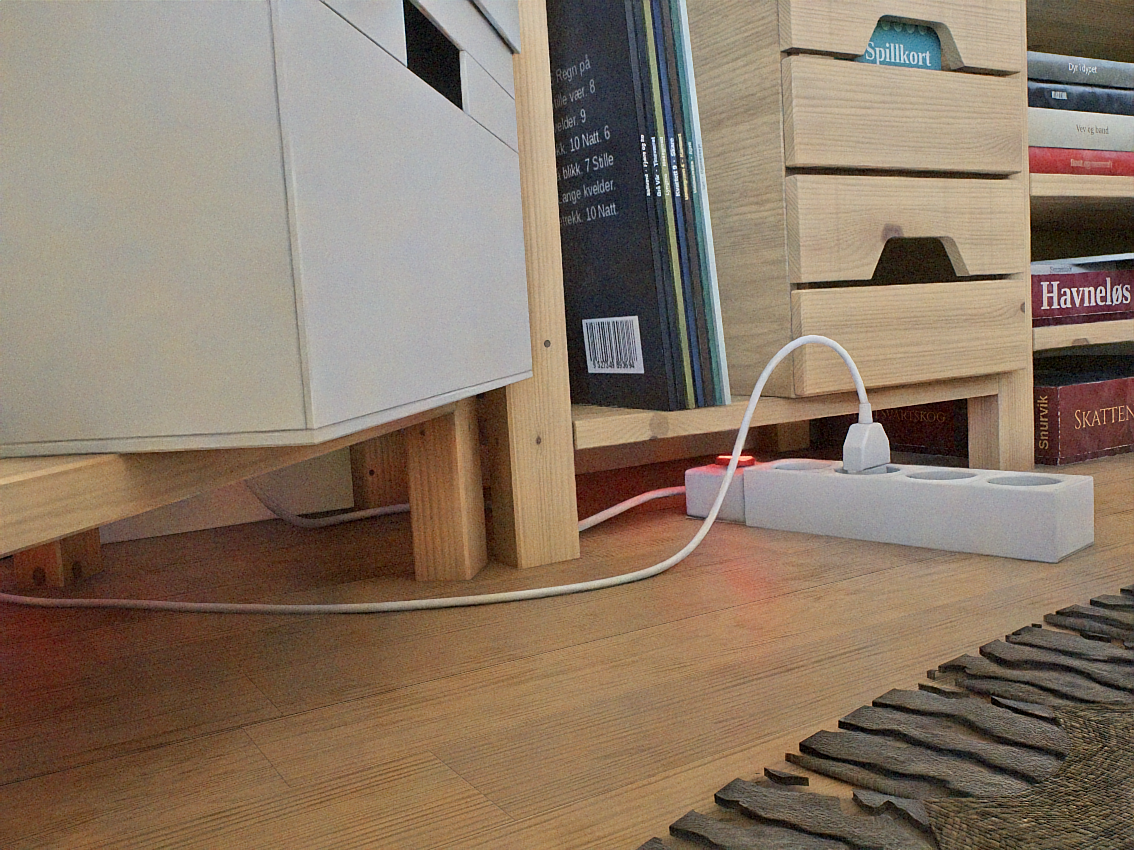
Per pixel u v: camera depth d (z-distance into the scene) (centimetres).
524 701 40.3
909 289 74.7
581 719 38.1
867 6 71.2
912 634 45.5
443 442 59.9
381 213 33.1
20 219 27.8
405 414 34.6
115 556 74.2
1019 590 51.3
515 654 46.2
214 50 26.5
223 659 48.1
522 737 36.8
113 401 27.9
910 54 75.7
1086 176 88.9
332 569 65.6
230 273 27.0
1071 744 32.5
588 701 39.9
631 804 31.1
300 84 27.1
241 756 36.6
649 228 65.4
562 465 63.7
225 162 26.7
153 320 27.5
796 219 69.2
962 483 59.5
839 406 75.5
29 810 33.3
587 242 71.8
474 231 45.4
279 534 78.8
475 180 46.0
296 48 27.0
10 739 39.6
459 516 60.2
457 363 41.5
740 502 71.2
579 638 48.0
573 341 75.8
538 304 62.3
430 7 40.0
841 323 71.4
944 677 40.1
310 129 27.7
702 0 75.1
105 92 27.0
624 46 64.3
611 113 66.8
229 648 49.8
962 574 55.0
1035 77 88.8
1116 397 90.8
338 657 47.3
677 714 38.0
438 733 37.6
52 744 38.9
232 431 27.5
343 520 81.7
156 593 62.1
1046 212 103.8
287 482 86.2
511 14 53.7
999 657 41.7
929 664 41.6
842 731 35.5
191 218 27.0
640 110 64.6
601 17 65.9
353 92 31.1
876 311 73.1
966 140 77.0
